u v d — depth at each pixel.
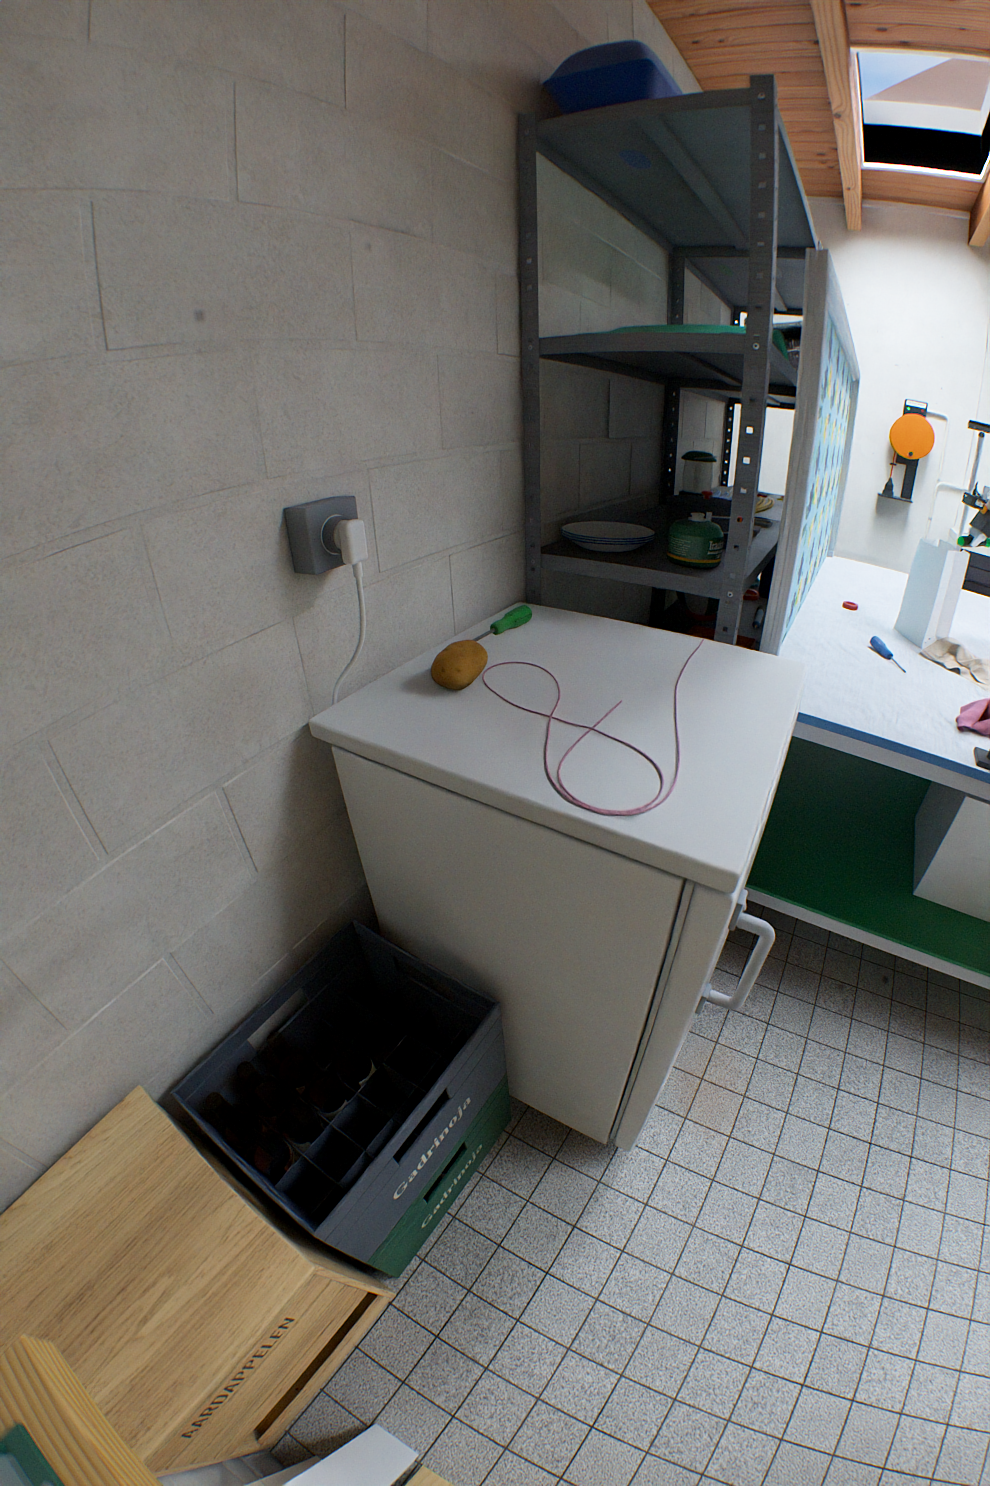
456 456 0.827
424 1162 0.697
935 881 1.155
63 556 0.397
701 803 0.556
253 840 0.713
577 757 0.629
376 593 0.783
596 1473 0.486
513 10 0.450
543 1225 0.863
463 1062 0.708
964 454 2.046
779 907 1.257
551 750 0.641
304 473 0.604
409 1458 0.487
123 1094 0.585
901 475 2.284
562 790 0.579
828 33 0.547
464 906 0.740
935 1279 0.660
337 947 0.867
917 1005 1.185
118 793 0.520
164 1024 0.635
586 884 0.585
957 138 1.012
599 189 0.837
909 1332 0.593
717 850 0.499
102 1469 0.087
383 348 0.624
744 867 0.525
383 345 0.621
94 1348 0.307
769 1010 1.231
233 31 0.241
